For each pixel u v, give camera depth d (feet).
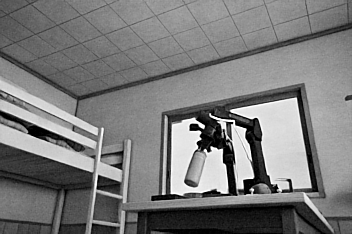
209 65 11.596
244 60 10.986
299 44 10.211
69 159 9.129
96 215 11.541
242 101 10.542
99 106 13.682
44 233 11.721
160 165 10.982
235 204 4.156
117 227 10.627
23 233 10.990
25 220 11.149
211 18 9.508
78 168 9.457
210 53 11.142
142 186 11.051
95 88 13.715
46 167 10.110
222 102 10.736
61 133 9.035
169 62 11.723
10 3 9.182
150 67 12.068
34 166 10.019
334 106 8.967
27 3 9.156
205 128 5.299
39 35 10.473
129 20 9.678
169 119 11.864
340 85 9.109
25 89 12.102
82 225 11.649
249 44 10.624
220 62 11.401
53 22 9.866
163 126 11.560
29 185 11.520
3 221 10.438
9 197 10.773
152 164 11.197
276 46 10.504
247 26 9.802
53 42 10.797
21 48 11.170
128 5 9.100
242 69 10.886
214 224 4.444
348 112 8.732
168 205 4.615
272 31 9.995
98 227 11.283
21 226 10.967
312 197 8.339
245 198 4.120
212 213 4.517
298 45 10.215
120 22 9.772
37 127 9.240
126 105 12.920
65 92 13.836
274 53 10.523
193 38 10.397
